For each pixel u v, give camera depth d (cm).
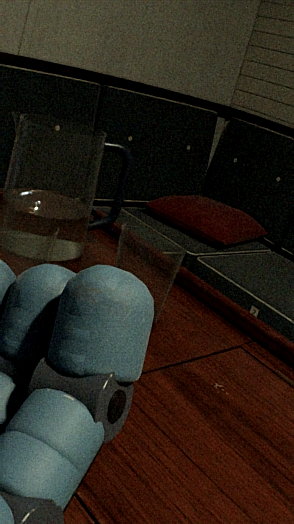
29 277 7.9
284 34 199.3
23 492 5.4
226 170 218.4
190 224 178.0
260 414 42.7
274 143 200.5
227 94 221.5
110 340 6.7
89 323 6.7
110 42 171.4
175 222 182.5
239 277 156.8
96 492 29.9
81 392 6.5
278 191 198.2
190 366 47.3
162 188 207.7
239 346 54.1
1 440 6.0
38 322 7.7
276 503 32.7
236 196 213.7
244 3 201.3
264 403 44.5
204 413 40.9
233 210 189.3
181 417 39.6
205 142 215.1
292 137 196.2
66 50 162.3
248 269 166.6
